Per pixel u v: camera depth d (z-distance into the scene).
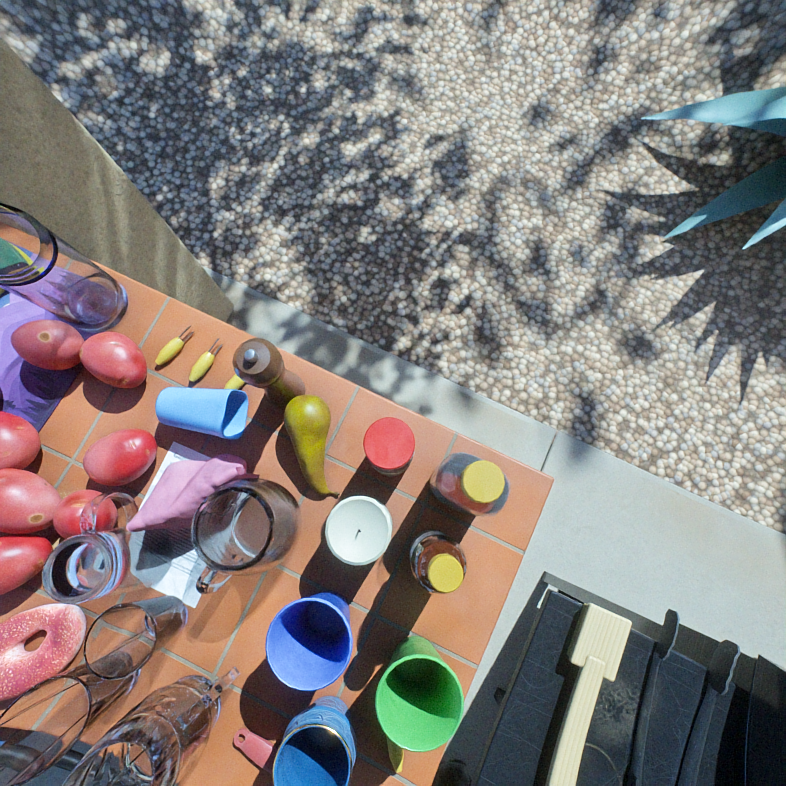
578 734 0.591
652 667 0.628
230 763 0.572
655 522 1.503
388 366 1.593
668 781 0.616
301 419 0.584
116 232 1.010
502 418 1.562
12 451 0.586
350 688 0.586
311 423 0.586
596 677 0.602
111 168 0.940
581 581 1.471
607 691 0.631
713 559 1.484
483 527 0.621
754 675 0.630
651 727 0.624
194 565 0.612
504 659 1.430
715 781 0.618
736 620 1.453
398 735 0.464
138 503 0.626
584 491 1.520
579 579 1.472
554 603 0.650
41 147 0.828
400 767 0.558
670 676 0.635
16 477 0.572
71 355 0.614
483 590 0.607
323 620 0.598
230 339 0.667
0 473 0.570
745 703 0.629
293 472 0.634
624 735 0.622
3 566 0.558
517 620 1.450
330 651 0.543
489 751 0.618
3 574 0.559
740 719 0.629
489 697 1.411
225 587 0.607
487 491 0.436
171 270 1.228
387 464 0.500
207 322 0.671
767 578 1.475
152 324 0.670
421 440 0.642
